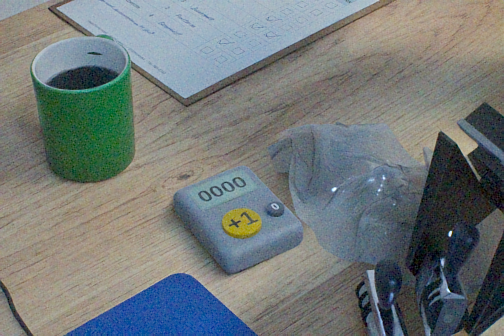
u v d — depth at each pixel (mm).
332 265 799
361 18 1064
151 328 746
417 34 1041
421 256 715
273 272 793
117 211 846
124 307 761
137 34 1036
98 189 866
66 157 853
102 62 877
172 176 878
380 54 1014
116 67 871
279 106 951
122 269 796
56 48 861
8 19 1067
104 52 870
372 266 798
